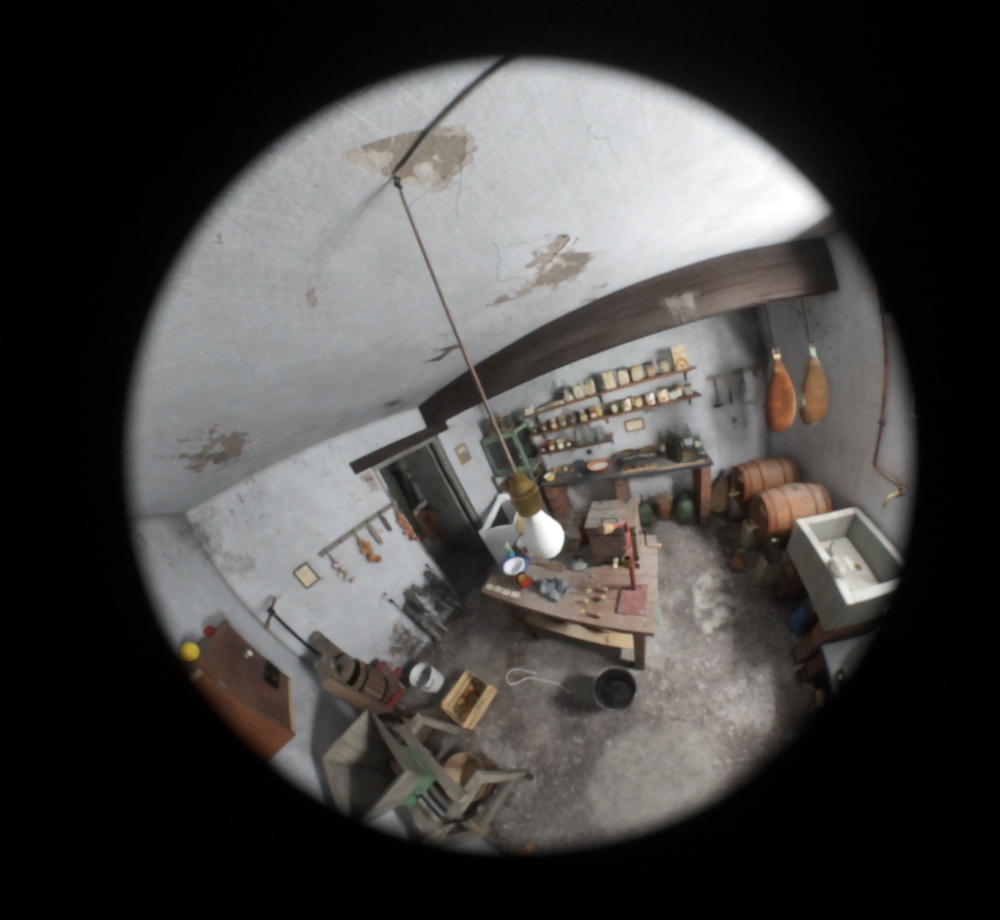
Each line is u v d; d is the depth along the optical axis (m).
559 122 0.092
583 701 0.860
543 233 0.371
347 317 0.385
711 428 1.674
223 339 0.154
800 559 0.532
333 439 1.424
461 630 1.759
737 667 0.571
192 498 0.391
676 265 0.655
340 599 1.185
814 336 0.498
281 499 1.010
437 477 2.606
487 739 0.729
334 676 0.592
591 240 0.434
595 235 0.411
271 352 0.292
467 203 0.228
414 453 2.643
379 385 0.990
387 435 1.860
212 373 0.178
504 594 1.173
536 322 1.096
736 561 1.126
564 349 1.204
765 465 1.089
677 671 0.780
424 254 0.173
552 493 2.599
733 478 1.434
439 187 0.175
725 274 0.572
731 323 1.184
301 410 0.672
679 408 1.786
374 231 0.204
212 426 0.280
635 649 0.805
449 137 0.095
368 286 0.329
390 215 0.190
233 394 0.279
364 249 0.229
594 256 0.527
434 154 0.115
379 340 0.584
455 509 2.743
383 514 1.698
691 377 1.603
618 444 2.296
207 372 0.164
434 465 2.520
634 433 2.146
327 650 0.755
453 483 2.560
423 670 1.272
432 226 0.254
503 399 2.818
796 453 0.937
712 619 0.949
